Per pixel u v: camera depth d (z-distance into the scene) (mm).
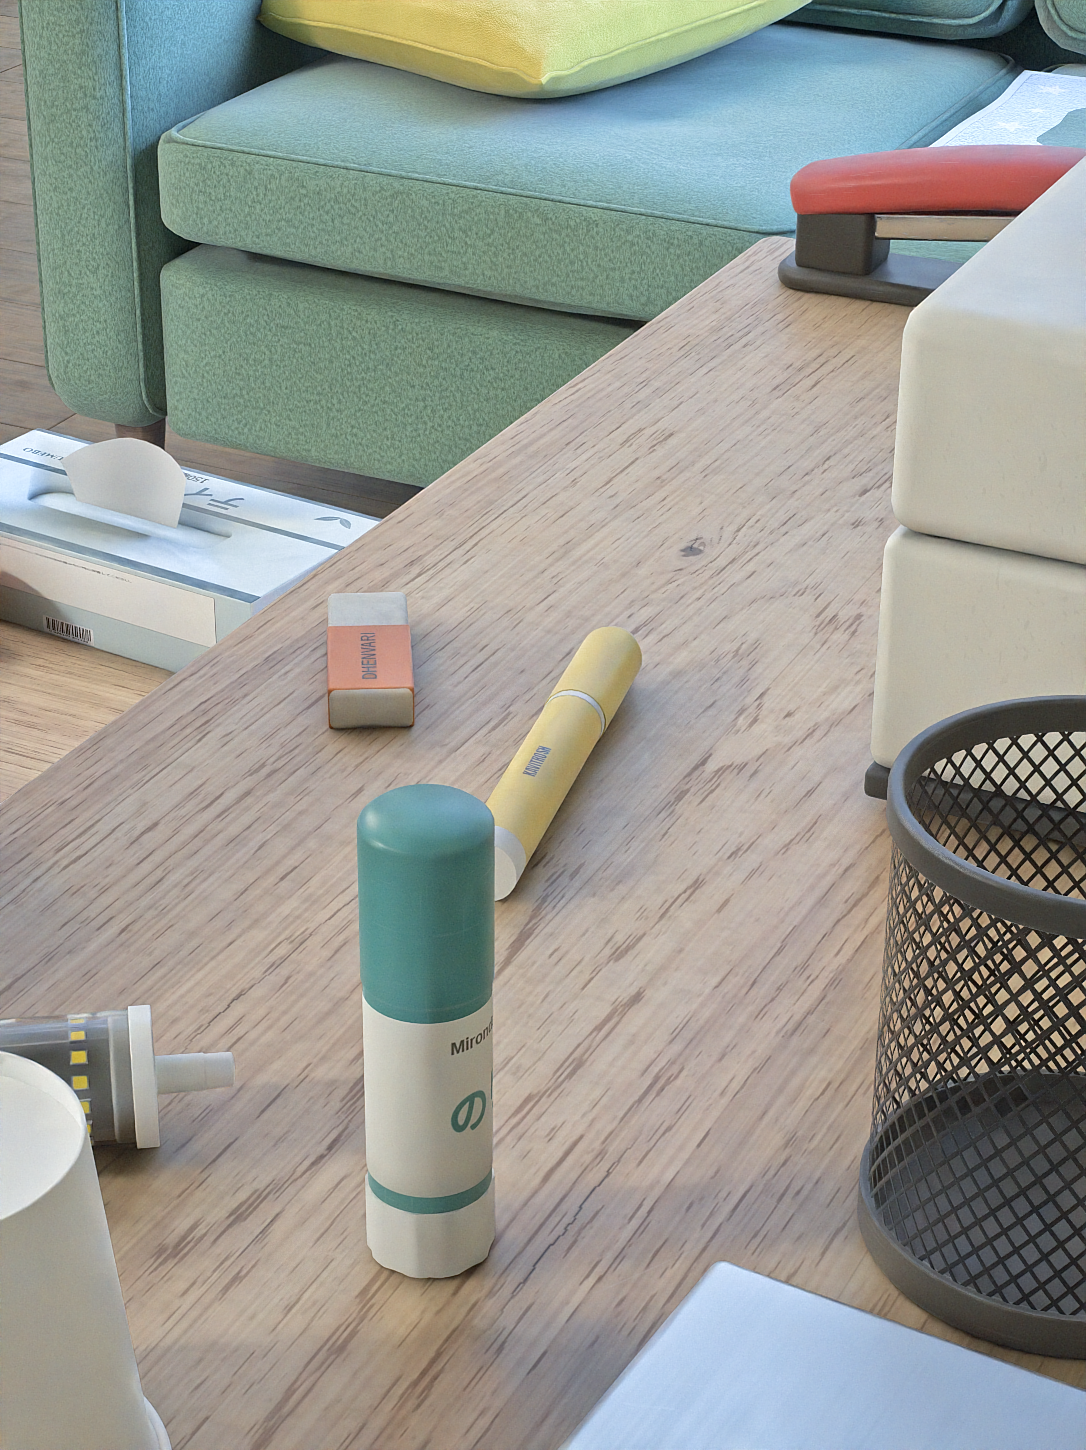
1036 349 647
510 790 693
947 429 664
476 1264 558
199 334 2442
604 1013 637
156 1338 538
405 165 2274
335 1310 546
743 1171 586
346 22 2418
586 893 682
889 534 870
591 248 2207
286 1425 517
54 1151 474
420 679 781
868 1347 502
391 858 511
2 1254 451
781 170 2230
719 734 754
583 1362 533
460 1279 554
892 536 686
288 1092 609
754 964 655
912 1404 489
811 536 868
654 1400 490
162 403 2510
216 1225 568
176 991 643
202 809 716
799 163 2249
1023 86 2412
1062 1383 495
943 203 1030
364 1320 543
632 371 991
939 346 656
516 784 696
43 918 670
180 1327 541
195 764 737
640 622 814
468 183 2244
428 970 520
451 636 805
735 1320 509
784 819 714
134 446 1412
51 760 1314
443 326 2333
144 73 2369
